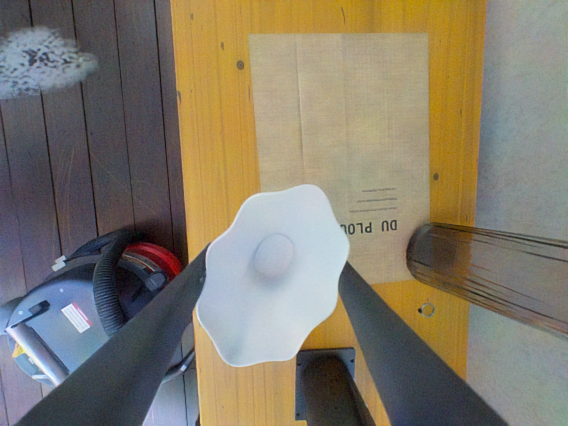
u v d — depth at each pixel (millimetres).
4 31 657
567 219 201
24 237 714
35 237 717
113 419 56
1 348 738
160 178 740
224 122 210
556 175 208
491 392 276
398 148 226
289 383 243
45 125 693
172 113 724
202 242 219
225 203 218
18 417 765
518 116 237
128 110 710
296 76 209
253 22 205
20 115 681
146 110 716
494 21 257
